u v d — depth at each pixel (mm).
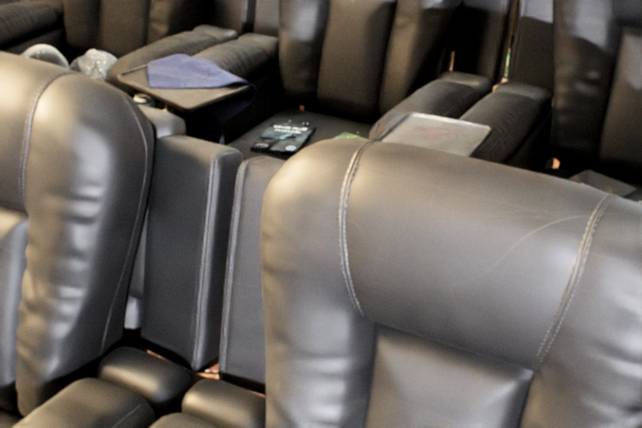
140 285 1683
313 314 1320
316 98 2945
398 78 2746
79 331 1566
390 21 2783
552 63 2692
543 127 2649
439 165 1220
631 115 2484
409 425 1302
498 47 2738
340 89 2862
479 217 1171
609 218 1127
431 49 2713
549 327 1159
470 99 2604
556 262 1132
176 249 1586
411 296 1236
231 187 1554
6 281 1628
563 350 1159
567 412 1177
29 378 1597
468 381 1264
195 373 1689
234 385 1540
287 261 1312
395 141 2210
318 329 1324
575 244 1126
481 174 1197
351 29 2812
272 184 1327
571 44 2509
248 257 1516
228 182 1542
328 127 2881
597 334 1127
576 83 2518
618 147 2518
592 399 1153
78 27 3264
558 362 1170
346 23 2818
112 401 1477
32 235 1554
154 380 1544
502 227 1158
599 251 1114
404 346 1308
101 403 1471
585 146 2558
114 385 1530
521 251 1148
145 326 1668
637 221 1120
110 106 1482
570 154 2578
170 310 1622
